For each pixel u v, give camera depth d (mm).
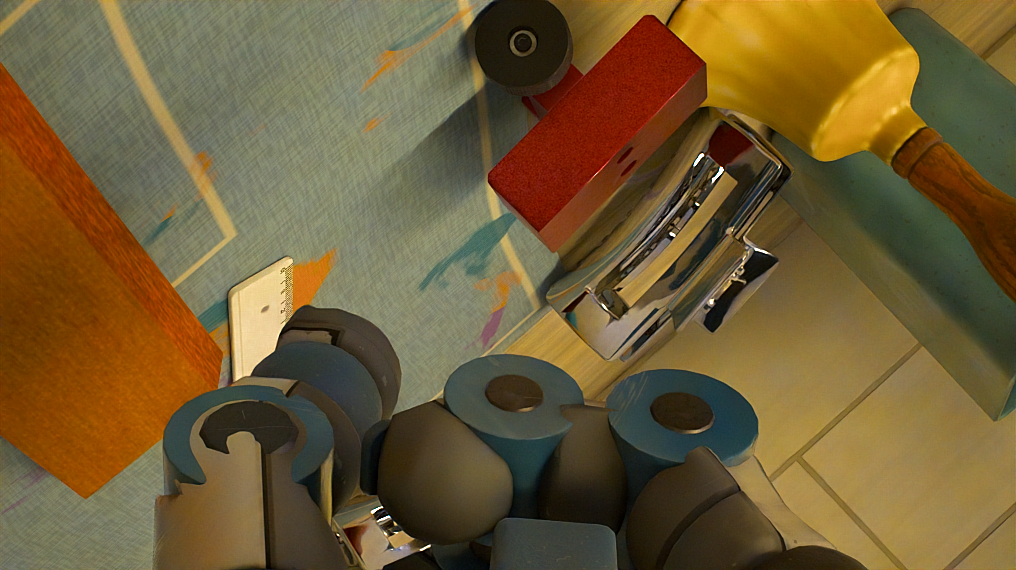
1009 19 702
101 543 469
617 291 561
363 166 410
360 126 394
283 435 243
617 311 558
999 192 454
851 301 688
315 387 262
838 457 667
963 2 641
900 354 676
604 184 415
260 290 416
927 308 569
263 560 220
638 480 231
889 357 677
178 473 237
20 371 341
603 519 234
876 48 460
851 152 480
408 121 408
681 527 221
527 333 582
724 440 232
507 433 230
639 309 535
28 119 292
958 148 562
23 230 306
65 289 330
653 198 530
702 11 464
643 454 228
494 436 230
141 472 453
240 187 378
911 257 558
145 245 369
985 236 450
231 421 245
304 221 411
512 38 391
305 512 232
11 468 402
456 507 228
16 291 319
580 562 180
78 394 365
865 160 568
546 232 405
